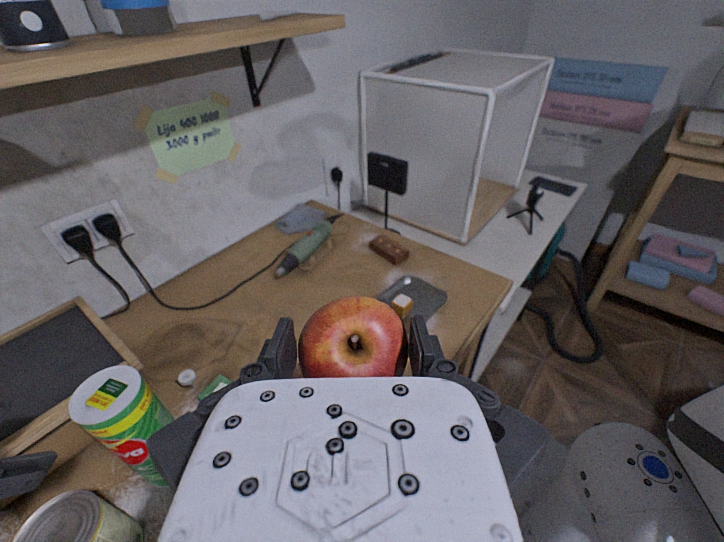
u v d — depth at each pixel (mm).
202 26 544
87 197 593
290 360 195
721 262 1807
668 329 1699
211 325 662
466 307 678
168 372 586
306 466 103
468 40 1370
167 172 678
